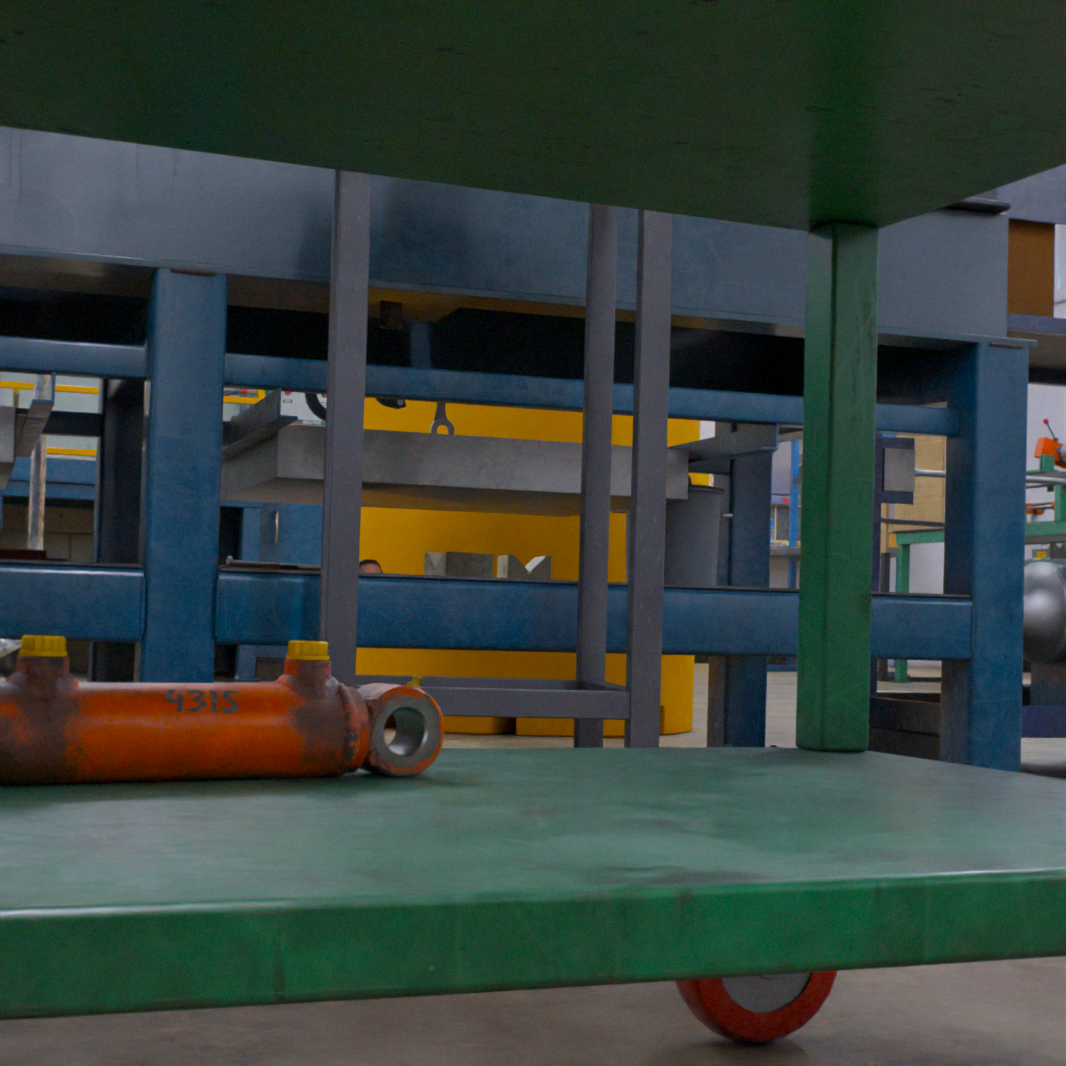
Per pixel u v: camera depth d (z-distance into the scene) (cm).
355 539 193.8
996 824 79.6
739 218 124.8
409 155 110.4
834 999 134.3
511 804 82.4
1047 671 363.0
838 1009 130.8
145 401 240.8
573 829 73.3
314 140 107.5
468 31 86.6
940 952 62.9
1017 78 91.3
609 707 197.7
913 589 1352.6
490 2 82.4
